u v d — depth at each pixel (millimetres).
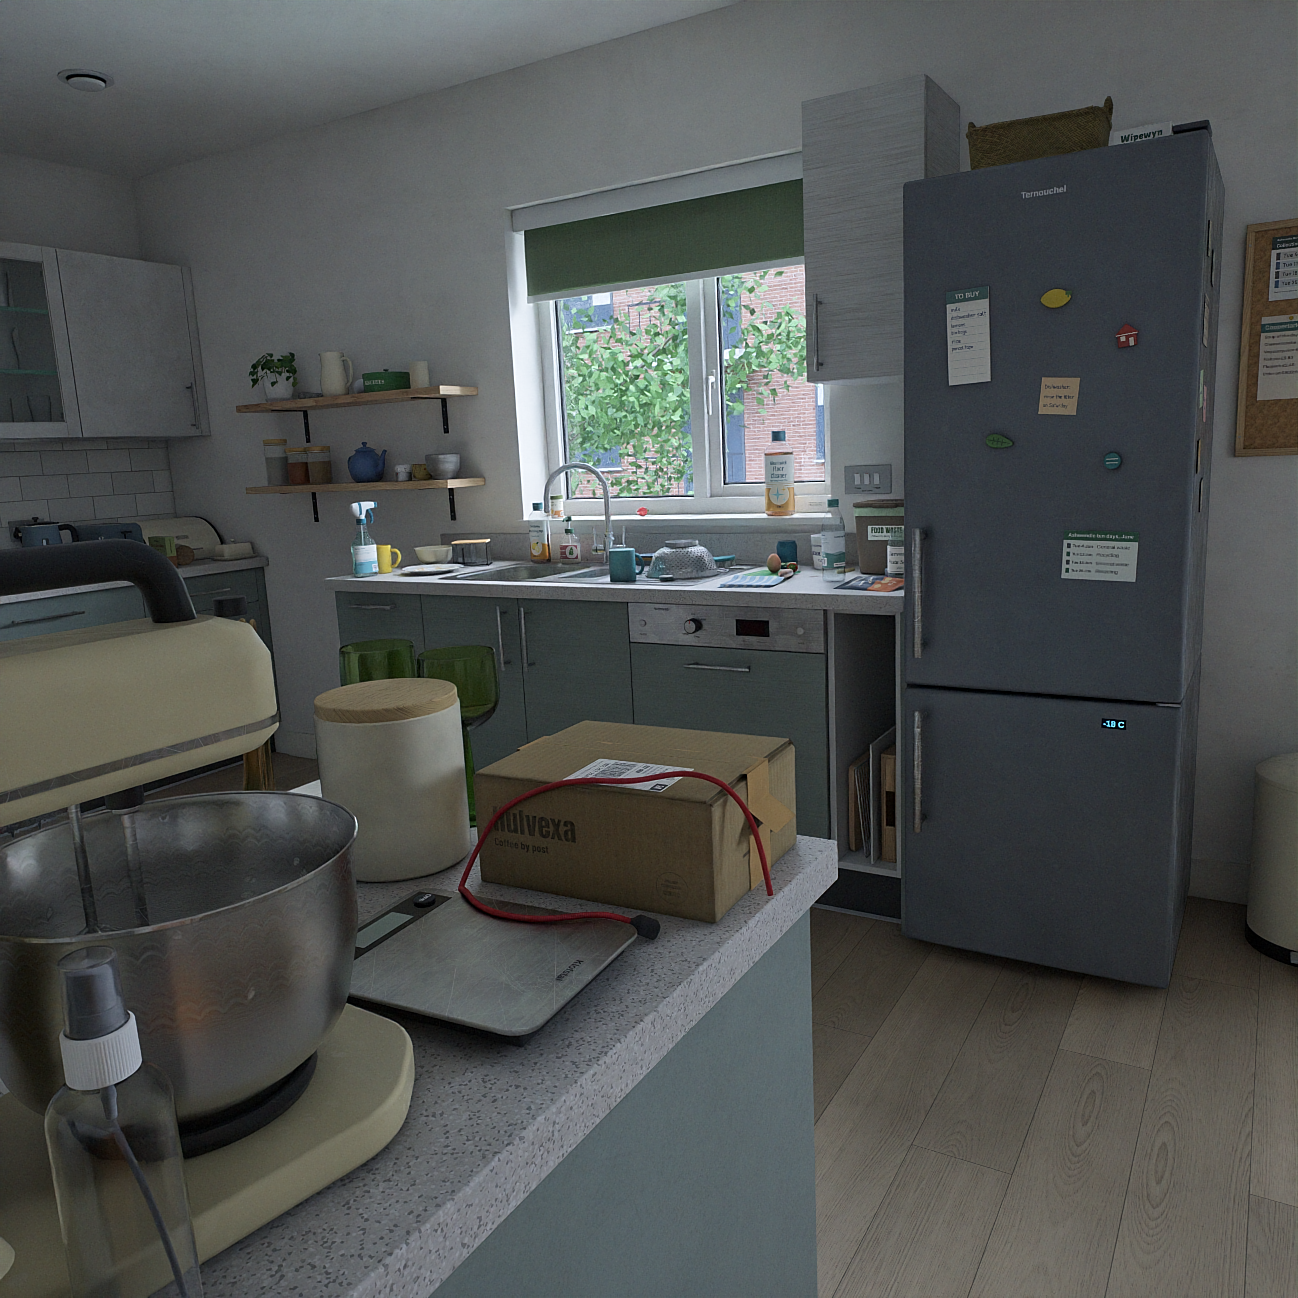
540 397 3924
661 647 2987
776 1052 984
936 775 2527
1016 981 2503
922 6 2862
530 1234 656
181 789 4354
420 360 3994
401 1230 524
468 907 844
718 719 2934
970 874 2529
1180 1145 1906
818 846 996
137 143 4161
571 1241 697
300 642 4638
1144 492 2183
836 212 2754
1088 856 2377
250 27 3124
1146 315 2122
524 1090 635
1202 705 2821
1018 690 2392
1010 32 2764
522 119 3572
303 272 4222
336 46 3297
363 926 817
